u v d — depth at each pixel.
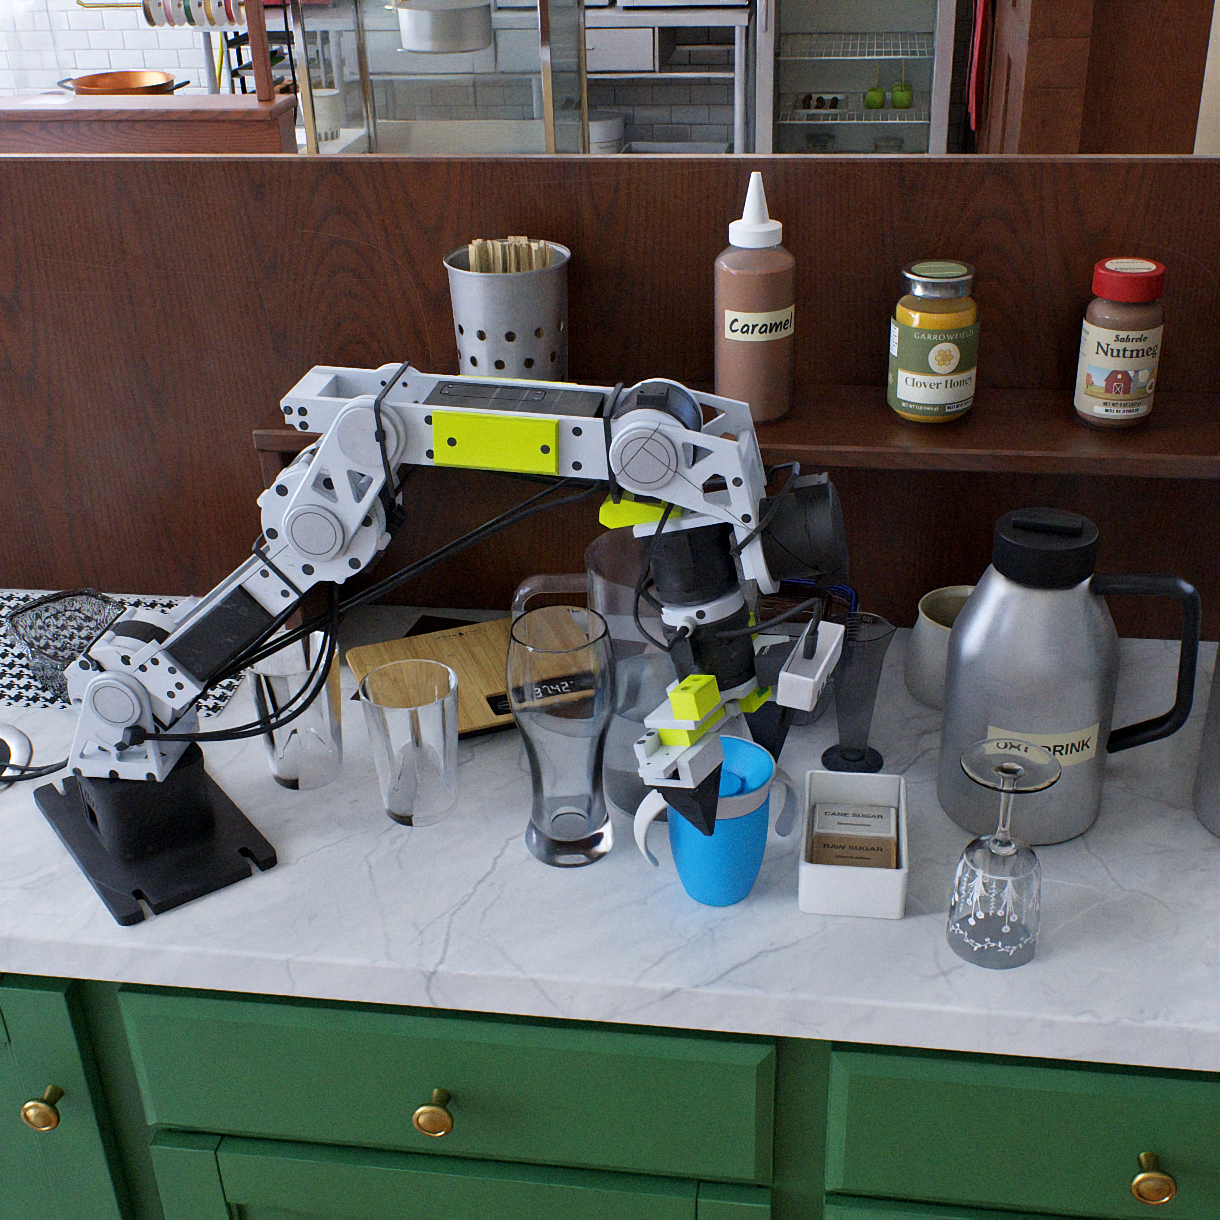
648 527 1.045
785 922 1.147
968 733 1.198
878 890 1.134
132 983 1.205
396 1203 1.254
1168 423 1.312
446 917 1.164
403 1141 1.219
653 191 1.363
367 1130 1.219
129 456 1.565
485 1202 1.238
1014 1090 1.102
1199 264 1.323
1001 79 4.711
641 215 1.374
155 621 1.194
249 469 1.551
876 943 1.124
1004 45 4.658
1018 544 1.134
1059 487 1.435
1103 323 1.261
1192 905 1.150
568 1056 1.150
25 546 1.634
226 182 1.416
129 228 1.451
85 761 1.199
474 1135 1.204
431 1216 1.255
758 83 5.507
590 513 1.519
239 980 1.150
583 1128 1.183
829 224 1.354
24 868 1.233
